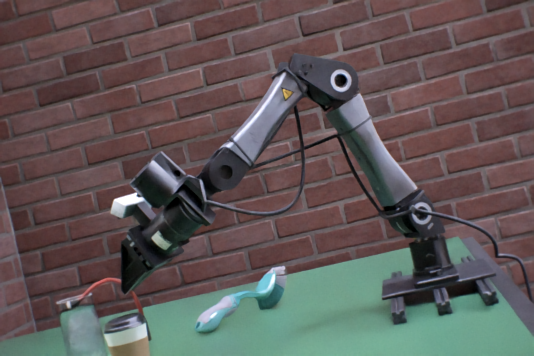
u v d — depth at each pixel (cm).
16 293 290.3
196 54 287.4
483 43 274.1
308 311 169.2
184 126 288.3
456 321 128.6
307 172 282.9
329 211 282.4
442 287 147.4
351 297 173.5
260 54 284.3
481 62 274.3
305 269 284.0
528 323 118.2
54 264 296.1
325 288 194.7
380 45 278.6
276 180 284.4
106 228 293.1
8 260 290.5
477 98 274.7
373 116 279.5
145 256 143.1
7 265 288.7
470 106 275.1
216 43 286.3
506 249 274.7
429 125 277.0
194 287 289.3
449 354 110.4
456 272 149.0
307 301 182.2
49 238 296.1
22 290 295.2
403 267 198.0
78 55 292.9
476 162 275.3
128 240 146.6
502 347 107.7
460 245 212.3
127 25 290.3
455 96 275.9
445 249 154.8
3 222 293.4
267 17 283.6
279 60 283.5
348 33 279.9
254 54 284.6
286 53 283.1
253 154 145.7
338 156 281.4
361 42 279.4
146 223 146.8
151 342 178.7
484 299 135.5
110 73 291.7
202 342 163.6
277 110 147.5
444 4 275.5
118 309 293.2
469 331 120.3
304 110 282.8
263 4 283.7
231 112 286.2
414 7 277.1
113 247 293.0
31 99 295.9
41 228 296.5
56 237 295.8
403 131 278.2
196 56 287.4
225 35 286.0
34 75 295.3
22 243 297.4
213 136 287.4
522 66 272.6
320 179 282.4
